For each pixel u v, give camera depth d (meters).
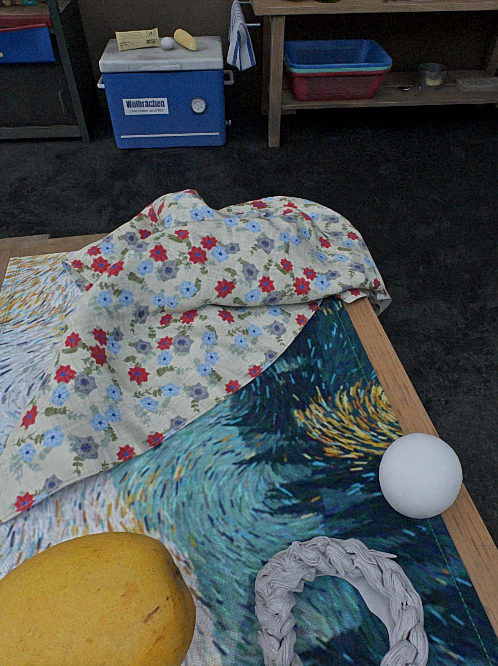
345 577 0.253
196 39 1.926
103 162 1.911
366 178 1.809
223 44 2.097
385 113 2.237
